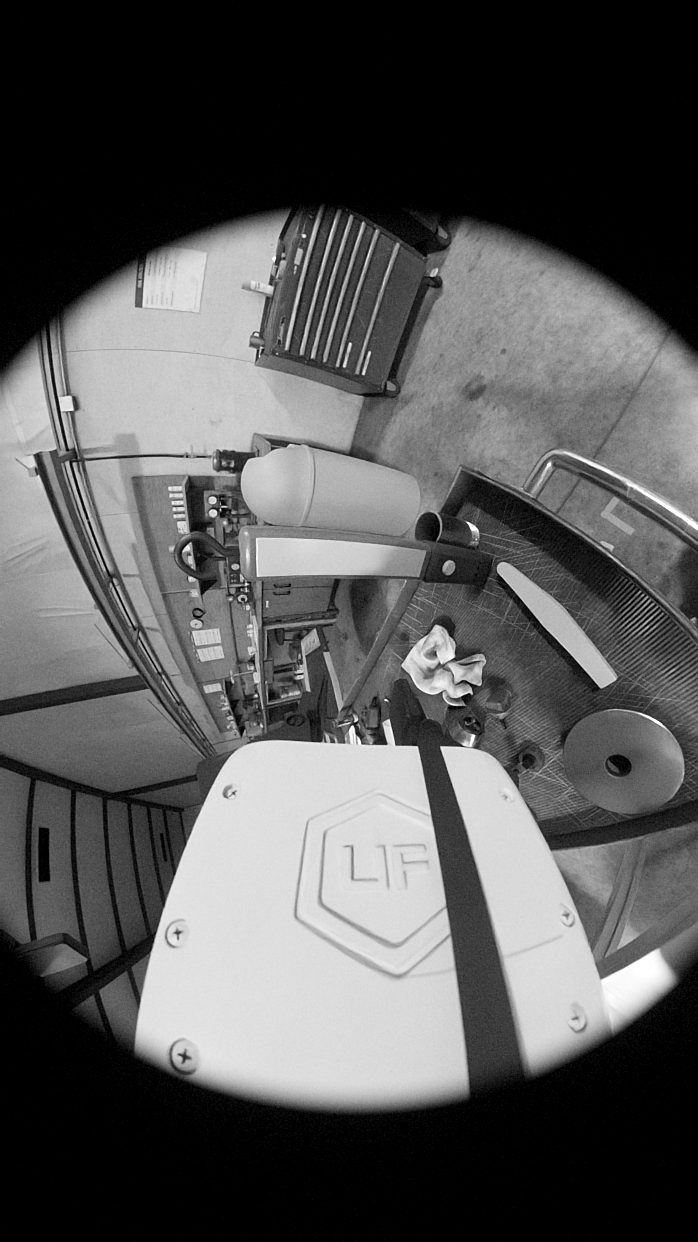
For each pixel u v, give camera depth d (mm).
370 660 540
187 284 505
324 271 515
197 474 1536
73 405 697
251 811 52
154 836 7412
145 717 3908
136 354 704
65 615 1880
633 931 461
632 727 146
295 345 808
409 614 430
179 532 1673
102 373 679
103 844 4628
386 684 534
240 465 1319
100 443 990
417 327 909
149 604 2187
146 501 1469
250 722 4740
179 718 3068
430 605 381
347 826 52
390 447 1458
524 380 629
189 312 650
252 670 3888
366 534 184
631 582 148
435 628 354
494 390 753
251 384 1187
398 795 60
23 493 948
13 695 1987
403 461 1391
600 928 228
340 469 1067
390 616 437
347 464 1089
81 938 2296
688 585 417
